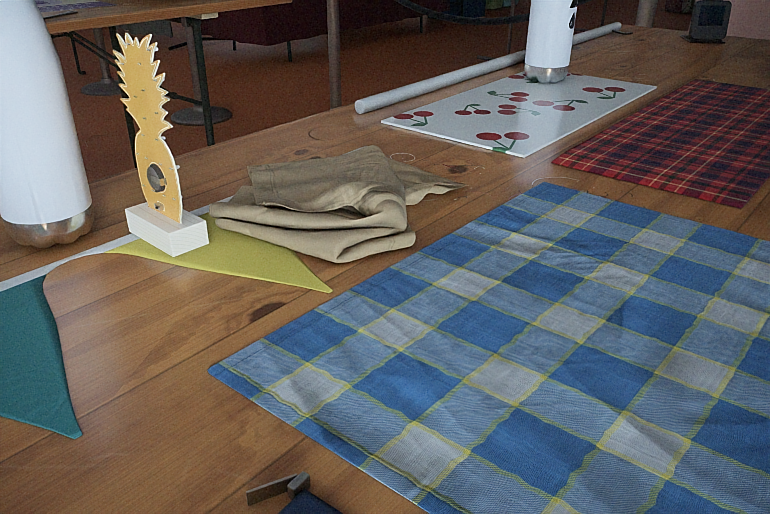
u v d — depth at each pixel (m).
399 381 0.405
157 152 0.536
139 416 0.379
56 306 0.481
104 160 2.962
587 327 0.458
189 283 0.511
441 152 0.783
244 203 0.639
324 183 0.647
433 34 5.859
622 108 0.954
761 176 0.704
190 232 0.550
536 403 0.388
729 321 0.466
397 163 0.741
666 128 0.854
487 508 0.321
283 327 0.457
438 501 0.324
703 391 0.399
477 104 0.958
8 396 0.393
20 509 0.321
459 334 0.450
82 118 3.533
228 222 0.579
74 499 0.326
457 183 0.686
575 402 0.389
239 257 0.547
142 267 0.533
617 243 0.571
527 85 1.059
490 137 0.823
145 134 0.540
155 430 0.369
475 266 0.535
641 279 0.517
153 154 0.542
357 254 0.538
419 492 0.329
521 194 0.667
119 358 0.427
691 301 0.489
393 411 0.382
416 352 0.432
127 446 0.358
